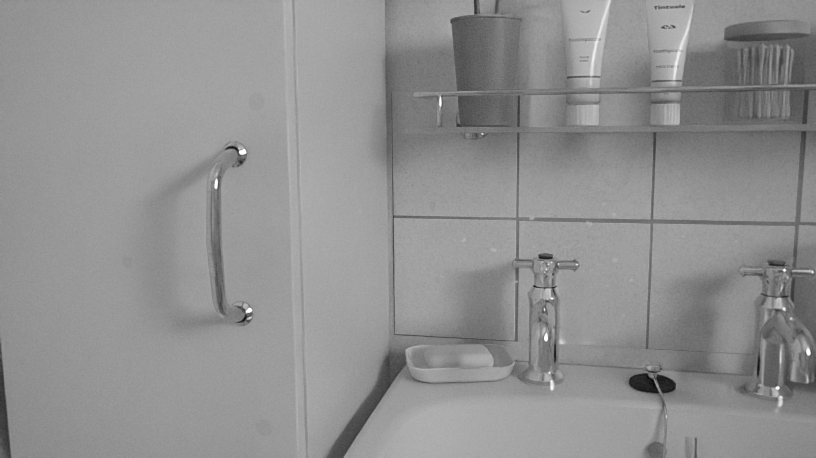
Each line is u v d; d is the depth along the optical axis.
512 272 0.865
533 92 0.706
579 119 0.740
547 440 0.755
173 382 0.613
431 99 0.833
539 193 0.845
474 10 0.751
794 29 0.670
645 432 0.737
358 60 0.737
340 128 0.684
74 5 0.584
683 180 0.809
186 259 0.594
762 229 0.798
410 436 0.711
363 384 0.783
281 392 0.593
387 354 0.887
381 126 0.835
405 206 0.882
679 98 0.718
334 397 0.684
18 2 0.595
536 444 0.756
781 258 0.798
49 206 0.616
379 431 0.677
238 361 0.597
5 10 0.599
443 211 0.873
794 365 0.652
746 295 0.811
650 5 0.721
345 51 0.694
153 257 0.601
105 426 0.635
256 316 0.588
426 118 0.862
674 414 0.730
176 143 0.582
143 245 0.601
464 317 0.886
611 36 0.805
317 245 0.627
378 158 0.824
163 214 0.593
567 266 0.783
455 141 0.858
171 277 0.600
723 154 0.796
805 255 0.792
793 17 0.764
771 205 0.793
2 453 0.679
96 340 0.624
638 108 0.808
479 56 0.736
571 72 0.738
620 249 0.834
